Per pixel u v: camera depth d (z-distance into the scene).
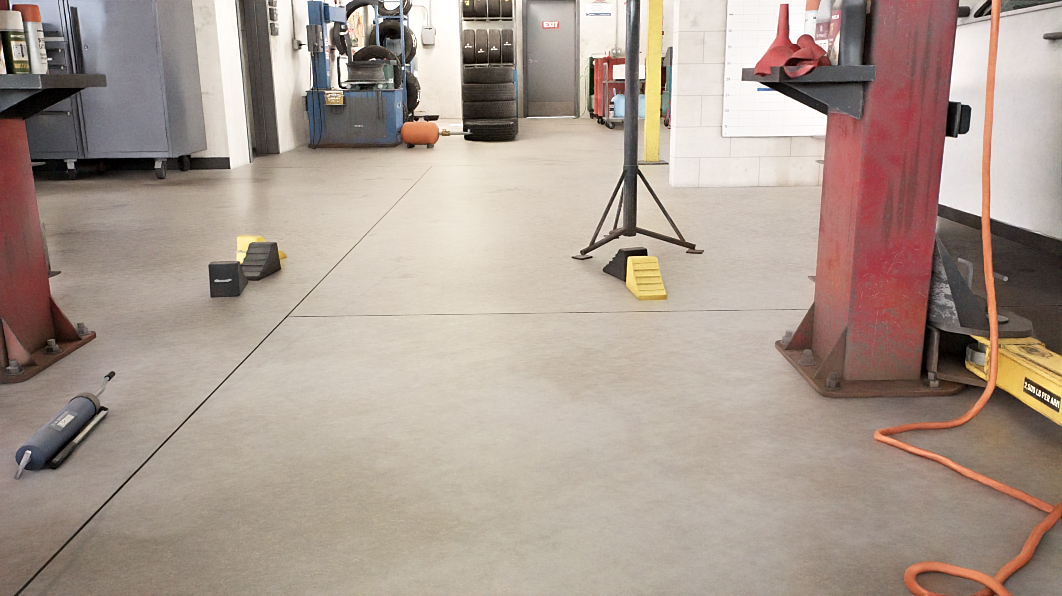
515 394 2.143
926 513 1.547
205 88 7.371
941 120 2.020
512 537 1.480
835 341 2.230
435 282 3.318
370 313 2.892
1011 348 2.013
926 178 2.052
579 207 5.164
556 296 3.089
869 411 2.014
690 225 4.510
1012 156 2.845
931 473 1.701
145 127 6.663
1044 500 1.591
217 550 1.450
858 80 1.958
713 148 5.932
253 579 1.365
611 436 1.888
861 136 2.042
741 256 3.733
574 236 4.236
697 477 1.693
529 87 16.077
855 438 1.866
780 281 3.277
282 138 9.186
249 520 1.547
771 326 2.696
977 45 3.098
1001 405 2.043
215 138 7.472
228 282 3.127
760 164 5.965
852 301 2.124
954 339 2.279
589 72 15.322
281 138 9.148
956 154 3.216
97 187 6.347
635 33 3.668
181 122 6.893
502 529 1.506
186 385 2.231
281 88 9.178
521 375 2.278
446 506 1.589
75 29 6.455
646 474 1.707
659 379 2.238
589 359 2.401
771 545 1.447
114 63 6.547
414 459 1.785
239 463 1.776
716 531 1.493
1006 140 2.875
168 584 1.354
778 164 5.967
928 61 1.988
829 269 2.266
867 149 2.034
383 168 7.483
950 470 1.713
